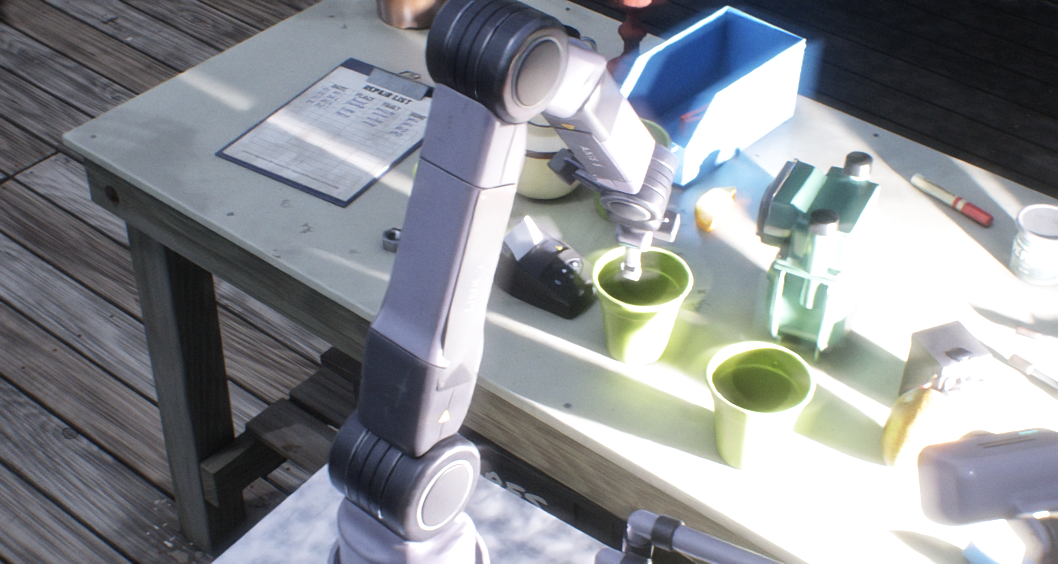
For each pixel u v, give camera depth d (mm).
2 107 3773
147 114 2198
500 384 1771
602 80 1166
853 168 1749
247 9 4192
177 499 2632
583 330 1850
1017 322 1884
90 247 3343
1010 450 861
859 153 1764
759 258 1971
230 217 2010
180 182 2068
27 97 3812
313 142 2144
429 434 1179
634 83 2128
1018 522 846
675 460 1682
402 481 1183
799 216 1700
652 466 1673
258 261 1990
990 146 3756
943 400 1654
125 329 3133
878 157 2162
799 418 1739
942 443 896
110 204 2175
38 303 3190
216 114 2203
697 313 1881
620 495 1733
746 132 2153
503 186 1114
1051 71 4048
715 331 1855
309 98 2234
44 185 3520
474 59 1052
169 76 3908
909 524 1617
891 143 2191
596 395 1760
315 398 2606
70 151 3631
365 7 2462
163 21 4138
